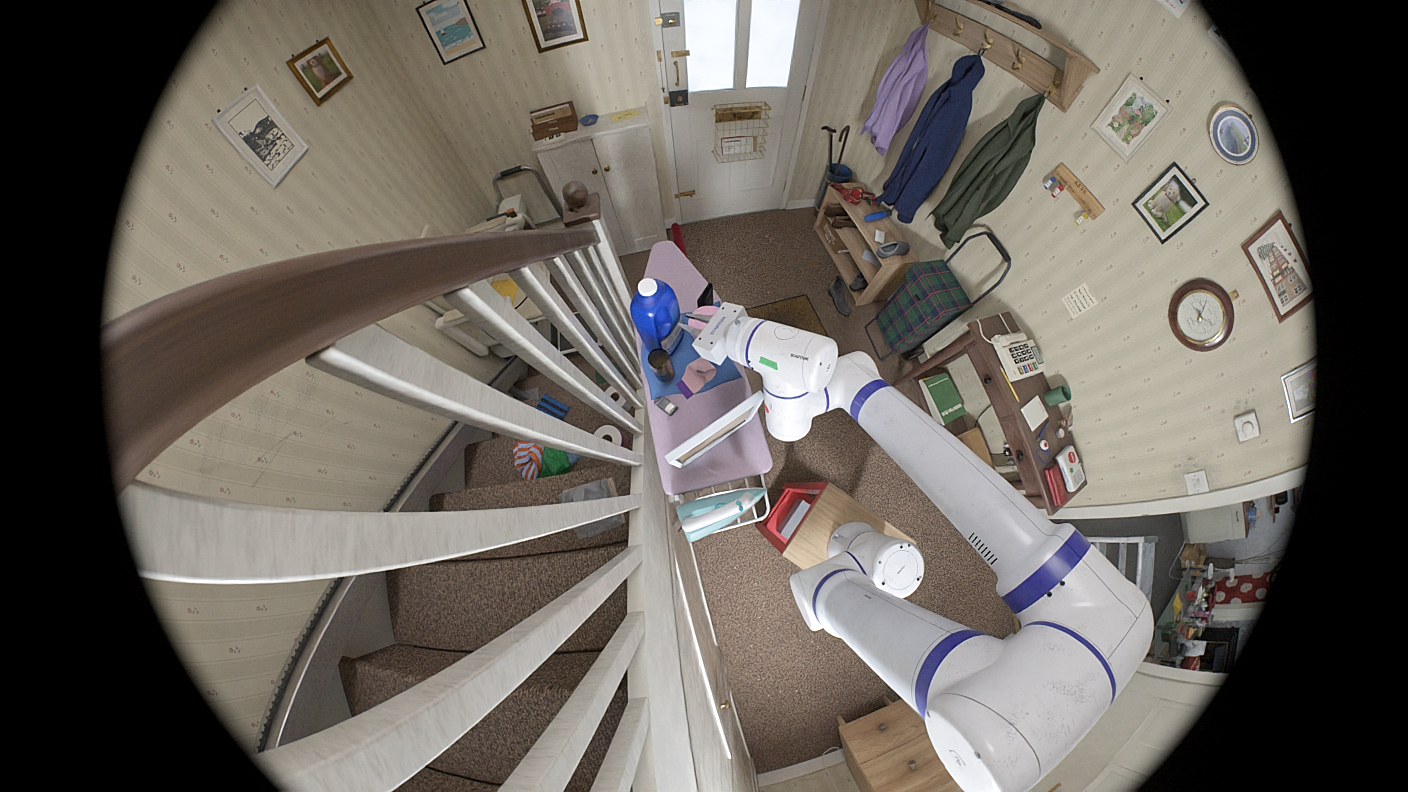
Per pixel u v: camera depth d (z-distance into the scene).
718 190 2.165
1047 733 0.077
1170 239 0.394
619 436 1.030
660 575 0.654
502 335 0.314
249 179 0.287
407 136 0.921
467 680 0.112
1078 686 0.091
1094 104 0.475
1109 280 0.654
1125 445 0.643
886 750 0.696
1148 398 0.551
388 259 0.136
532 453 0.996
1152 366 0.531
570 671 0.446
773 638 1.266
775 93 1.522
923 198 1.420
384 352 0.138
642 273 2.184
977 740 0.104
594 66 1.180
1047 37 0.430
